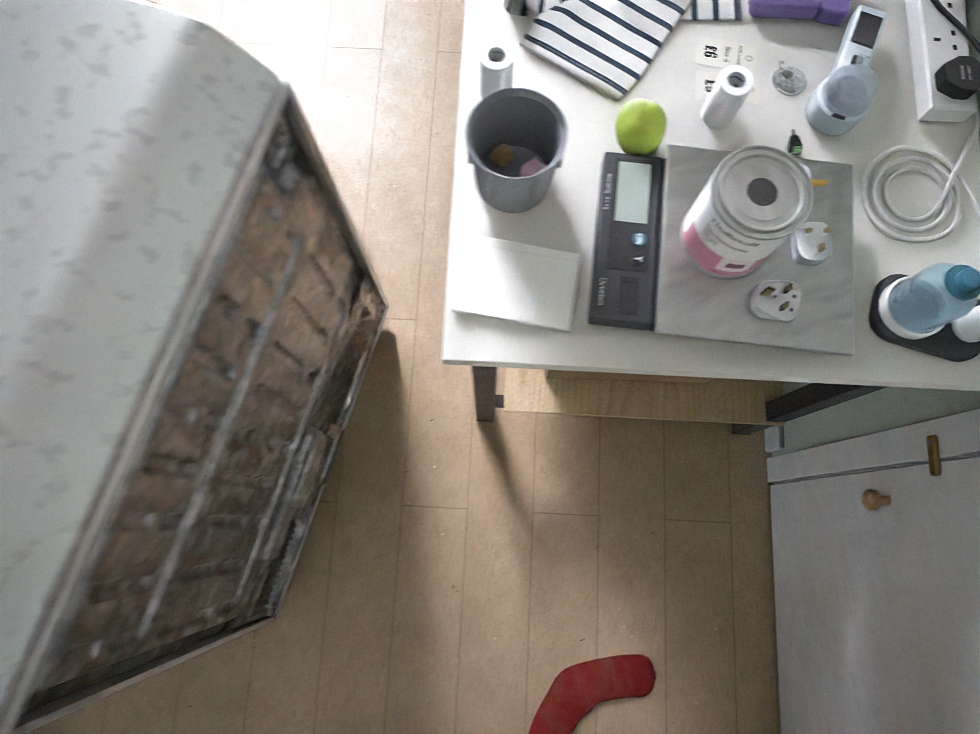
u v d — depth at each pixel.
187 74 0.695
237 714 1.438
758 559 1.509
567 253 0.856
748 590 1.494
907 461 1.034
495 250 0.857
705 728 1.431
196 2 1.847
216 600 1.084
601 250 0.829
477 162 0.773
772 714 1.437
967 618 0.888
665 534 1.522
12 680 0.617
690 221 0.782
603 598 1.491
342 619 1.482
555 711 1.430
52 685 0.698
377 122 1.761
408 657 1.464
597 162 0.894
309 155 0.952
